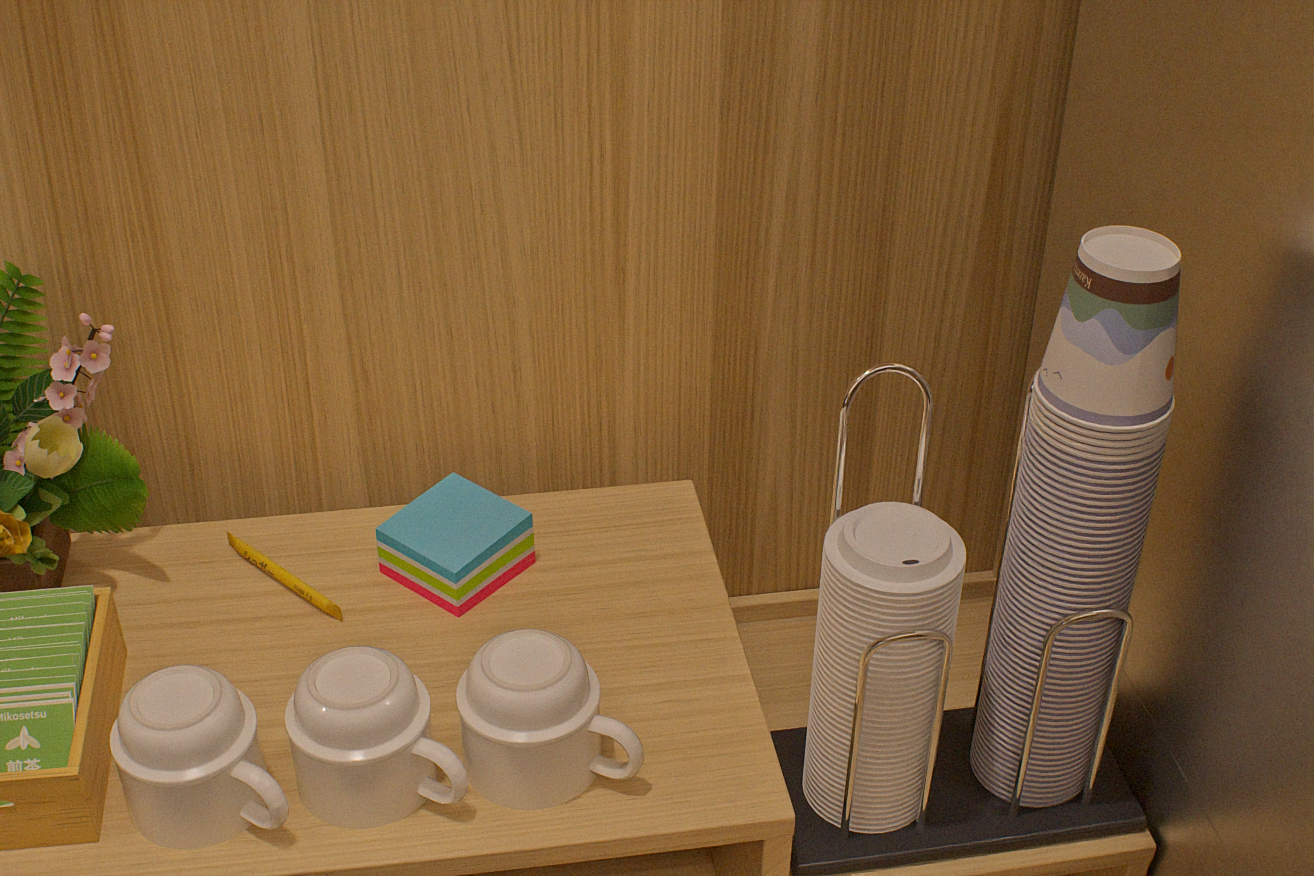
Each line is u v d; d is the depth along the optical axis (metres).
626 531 1.131
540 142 1.078
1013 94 1.117
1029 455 0.900
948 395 1.257
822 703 0.968
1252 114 0.824
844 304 1.193
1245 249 0.846
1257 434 0.851
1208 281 0.892
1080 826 1.006
